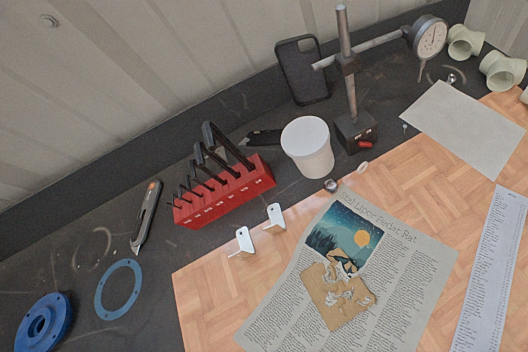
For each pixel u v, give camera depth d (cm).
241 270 32.0
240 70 41.3
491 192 34.3
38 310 28.6
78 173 33.1
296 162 34.5
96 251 35.3
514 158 36.8
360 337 26.5
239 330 27.3
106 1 23.8
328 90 45.2
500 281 27.9
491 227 31.6
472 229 31.9
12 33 21.0
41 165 32.3
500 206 33.0
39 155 31.1
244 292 30.4
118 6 24.8
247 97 41.9
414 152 39.2
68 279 33.1
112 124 34.7
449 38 50.5
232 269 32.1
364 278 29.9
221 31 34.2
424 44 27.8
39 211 33.5
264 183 36.4
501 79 45.8
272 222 35.1
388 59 52.6
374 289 29.2
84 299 31.2
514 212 32.3
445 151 38.8
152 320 29.2
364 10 44.9
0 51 21.3
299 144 32.1
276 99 46.1
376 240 32.6
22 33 21.4
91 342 28.0
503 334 24.9
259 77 40.1
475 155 37.7
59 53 24.0
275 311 28.8
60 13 21.2
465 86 46.2
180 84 36.8
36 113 27.3
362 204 35.5
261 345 26.8
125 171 38.1
